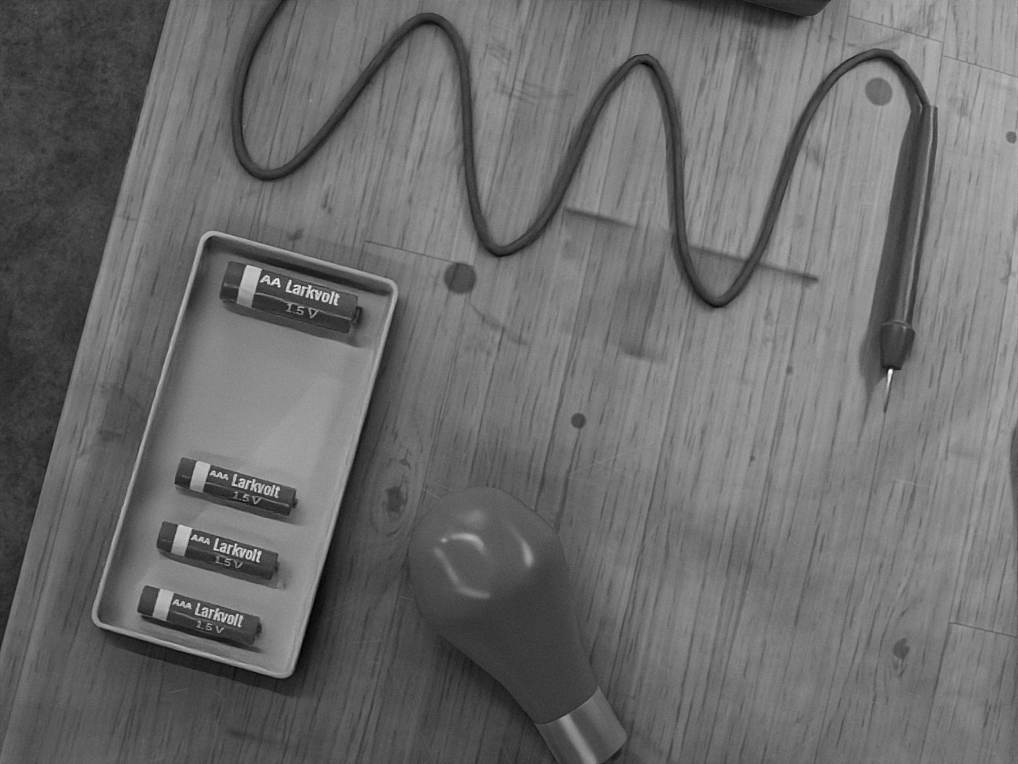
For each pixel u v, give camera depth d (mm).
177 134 752
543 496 725
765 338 736
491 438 729
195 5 761
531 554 669
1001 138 750
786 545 721
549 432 729
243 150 747
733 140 750
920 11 760
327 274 736
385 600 718
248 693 712
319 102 754
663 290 739
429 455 728
